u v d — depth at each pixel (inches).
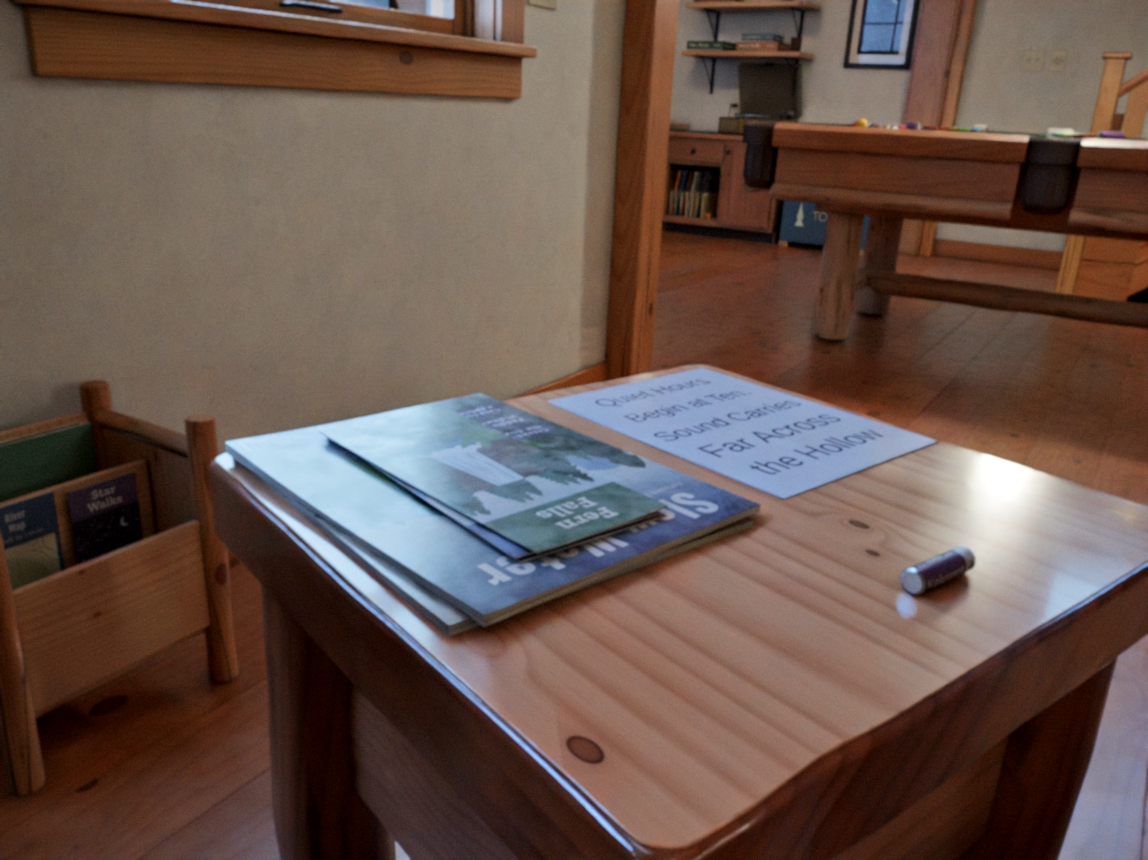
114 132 55.49
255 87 63.03
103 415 55.29
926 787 16.29
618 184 105.33
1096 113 182.03
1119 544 21.62
